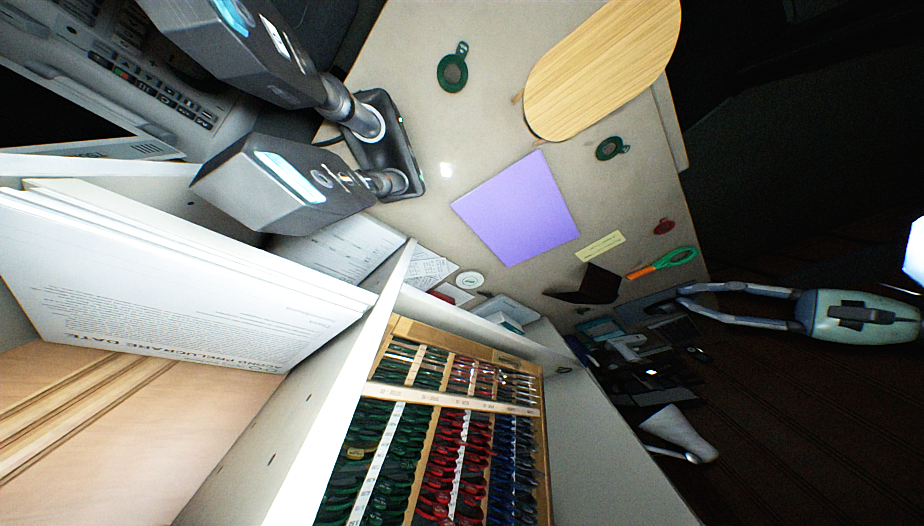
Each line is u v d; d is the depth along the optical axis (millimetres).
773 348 1110
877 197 1106
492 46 205
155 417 169
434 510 155
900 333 194
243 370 226
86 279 112
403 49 204
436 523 168
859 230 1187
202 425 181
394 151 230
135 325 147
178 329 153
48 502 124
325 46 594
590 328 661
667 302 550
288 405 140
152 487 147
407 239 373
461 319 261
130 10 214
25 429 137
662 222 371
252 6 74
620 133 267
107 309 132
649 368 936
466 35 199
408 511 159
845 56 409
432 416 205
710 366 1220
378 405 167
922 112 823
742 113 795
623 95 197
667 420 382
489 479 216
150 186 135
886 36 364
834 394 915
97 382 165
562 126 213
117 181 119
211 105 268
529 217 342
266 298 132
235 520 77
